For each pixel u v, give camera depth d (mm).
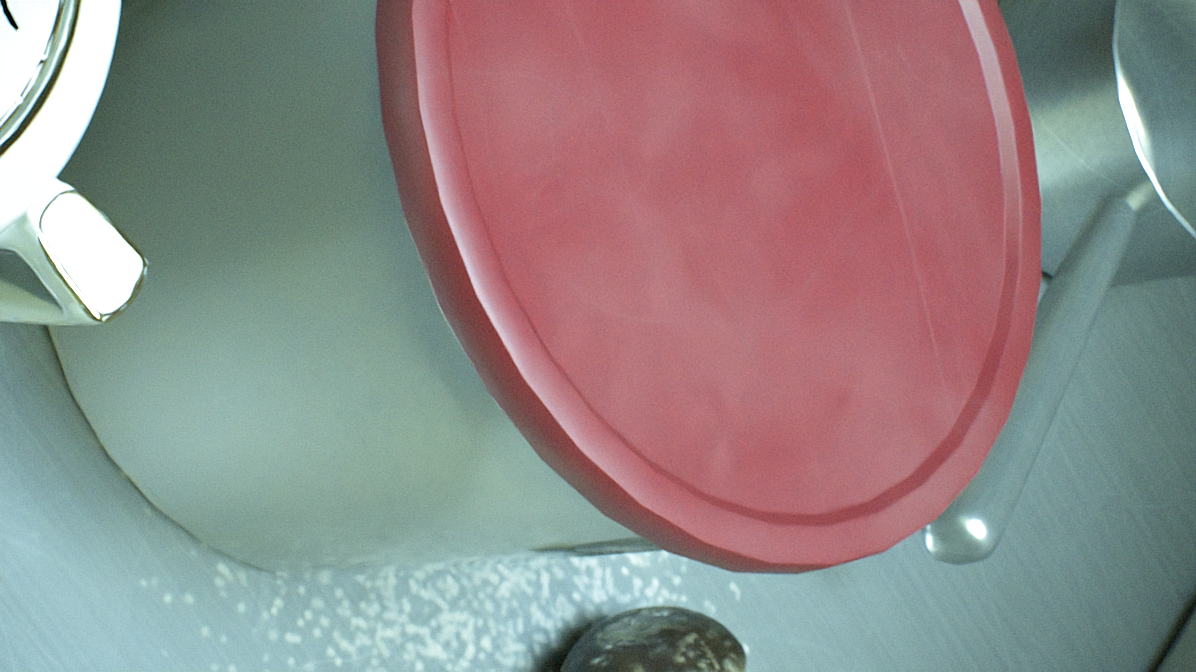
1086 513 708
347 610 558
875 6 515
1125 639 709
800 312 488
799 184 494
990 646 676
